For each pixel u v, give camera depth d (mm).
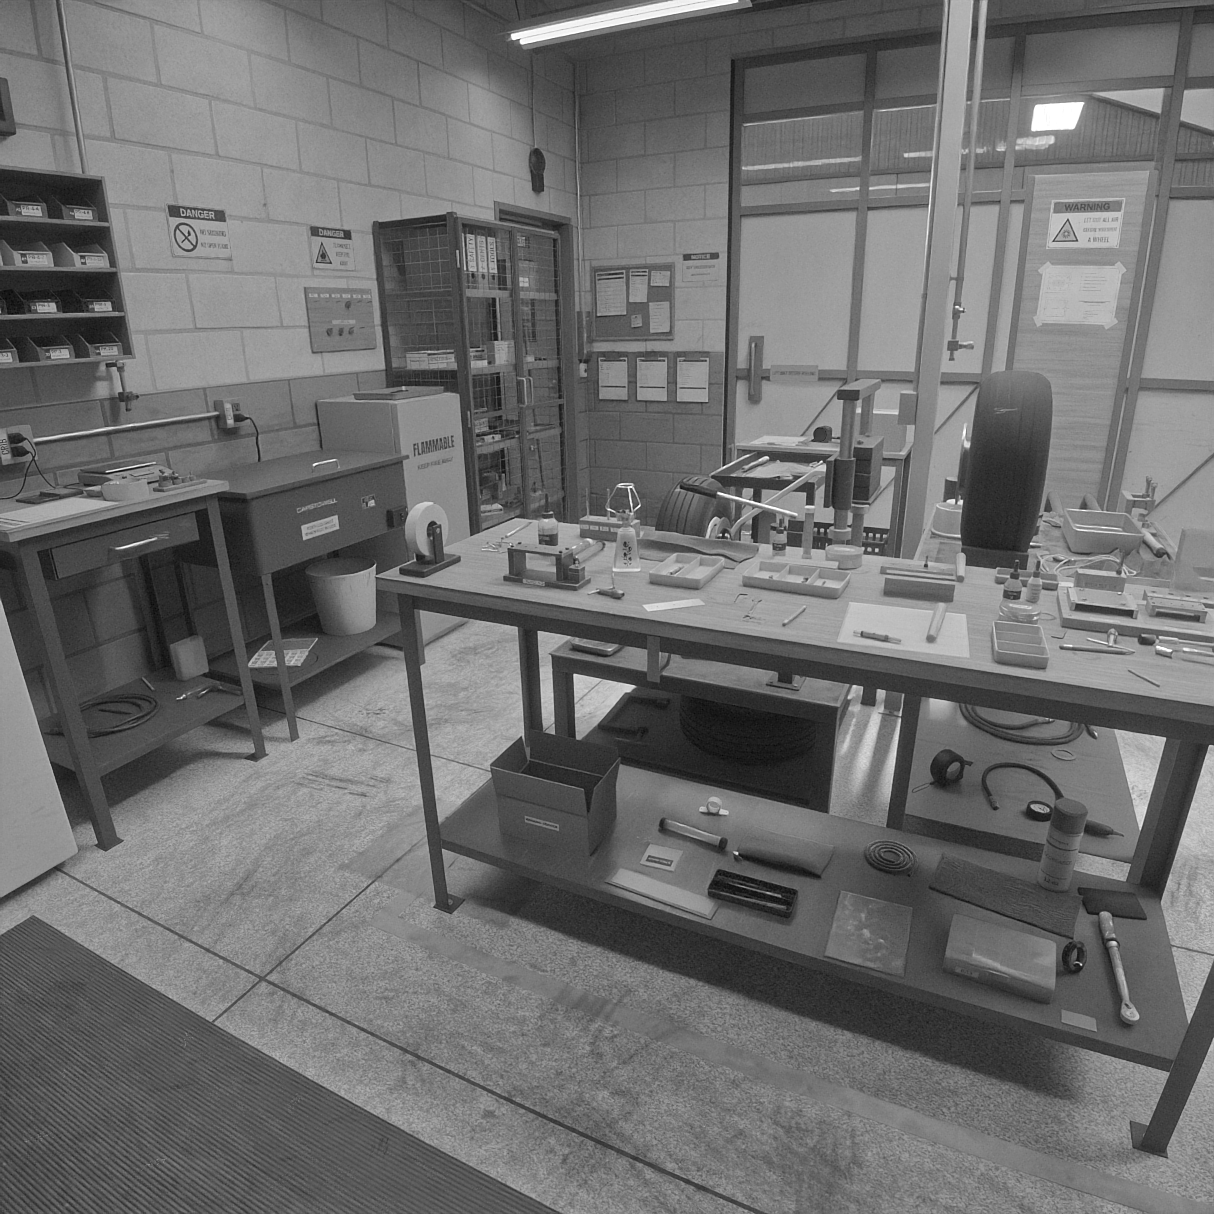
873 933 1502
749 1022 1571
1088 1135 1298
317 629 3148
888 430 3371
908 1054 1482
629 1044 1528
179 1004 1613
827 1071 1455
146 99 2395
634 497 5505
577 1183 1263
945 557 1930
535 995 1650
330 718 2871
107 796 2385
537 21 3640
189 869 2052
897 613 1341
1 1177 1236
